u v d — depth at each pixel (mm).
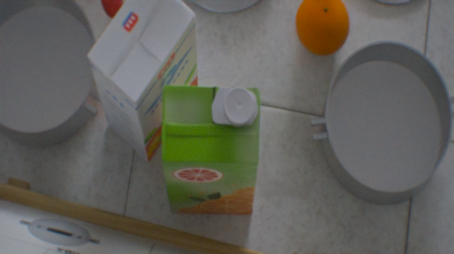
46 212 1174
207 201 1139
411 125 1210
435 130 1209
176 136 1013
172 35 1034
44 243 1097
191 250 1168
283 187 1203
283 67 1232
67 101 1213
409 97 1217
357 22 1245
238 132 1013
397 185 1195
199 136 1015
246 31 1241
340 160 1148
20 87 1216
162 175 1204
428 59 1173
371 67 1224
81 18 1212
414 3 1250
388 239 1191
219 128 1015
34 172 1204
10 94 1214
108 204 1197
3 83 1217
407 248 1189
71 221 1167
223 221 1194
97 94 1168
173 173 1043
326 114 1159
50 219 1159
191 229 1192
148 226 1168
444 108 1184
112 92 1046
